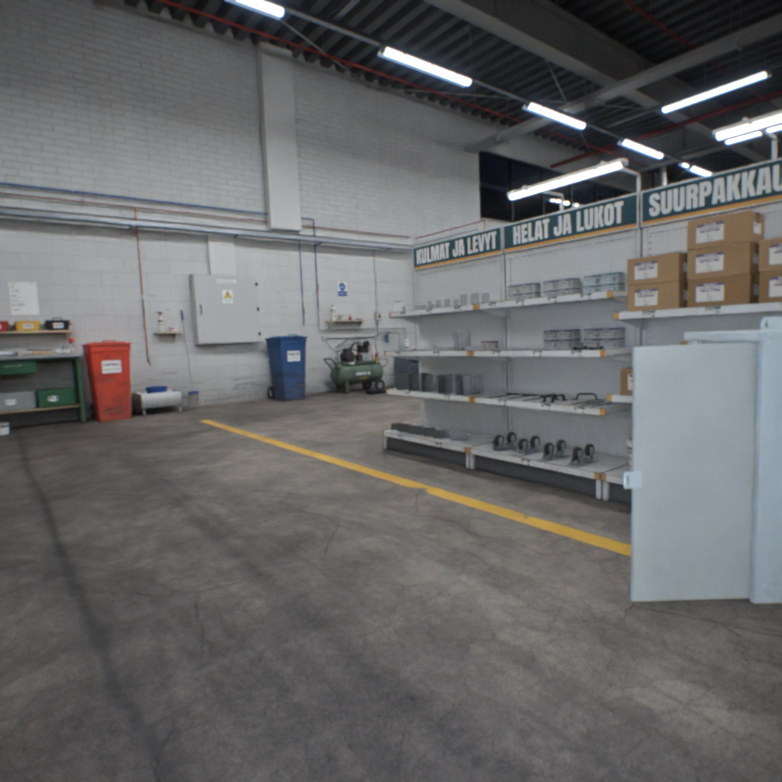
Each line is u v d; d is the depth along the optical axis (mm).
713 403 1708
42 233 6745
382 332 10193
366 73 9538
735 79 7483
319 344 9352
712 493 1739
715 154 14560
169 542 2507
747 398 1702
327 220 9311
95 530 2710
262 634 1683
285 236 8556
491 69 9403
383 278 10136
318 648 1595
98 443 5224
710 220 2460
